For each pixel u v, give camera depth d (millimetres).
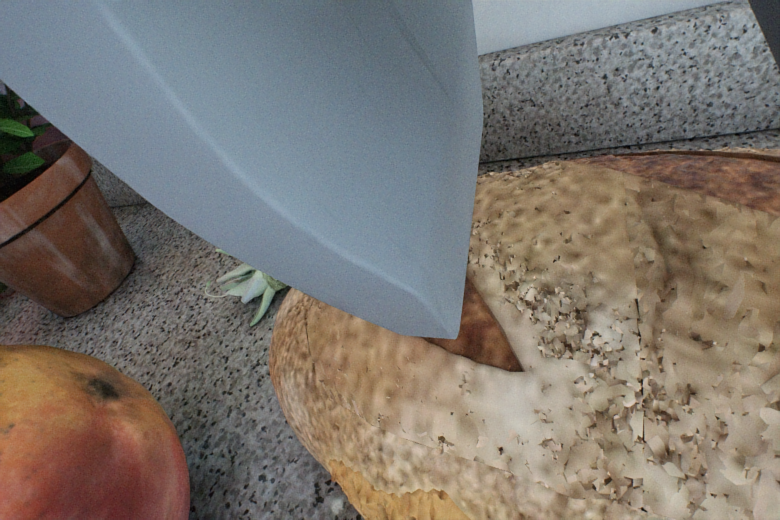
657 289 96
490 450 98
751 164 117
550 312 102
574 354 94
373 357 123
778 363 80
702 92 242
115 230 367
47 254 314
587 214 118
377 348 123
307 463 197
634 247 105
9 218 284
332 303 65
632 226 109
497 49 279
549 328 100
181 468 159
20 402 128
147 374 277
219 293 314
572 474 87
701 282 94
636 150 273
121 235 377
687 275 96
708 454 79
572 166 142
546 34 265
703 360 85
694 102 247
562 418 91
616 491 85
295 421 152
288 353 153
